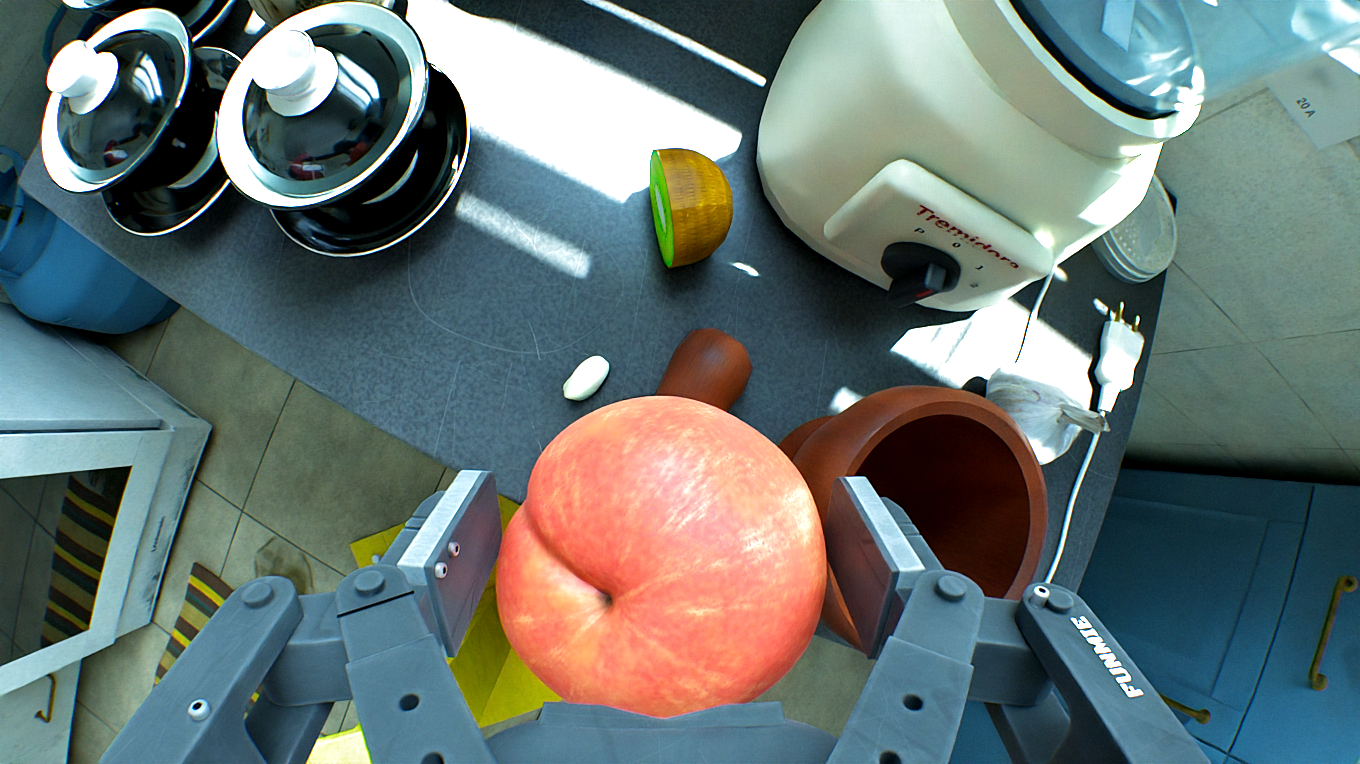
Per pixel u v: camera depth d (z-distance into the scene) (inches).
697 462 4.23
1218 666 21.05
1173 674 23.36
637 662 3.87
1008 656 2.98
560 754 2.10
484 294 10.09
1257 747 16.69
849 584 4.28
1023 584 6.99
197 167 8.57
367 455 39.96
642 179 10.77
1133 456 35.56
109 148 6.21
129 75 6.09
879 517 4.11
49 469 20.26
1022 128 6.39
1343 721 13.54
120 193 8.10
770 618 4.00
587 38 10.78
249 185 6.95
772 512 4.30
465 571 3.84
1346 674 14.42
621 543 3.95
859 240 9.26
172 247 8.91
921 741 1.98
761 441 4.96
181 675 1.97
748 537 4.06
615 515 4.01
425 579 3.26
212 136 8.39
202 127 7.76
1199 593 24.14
